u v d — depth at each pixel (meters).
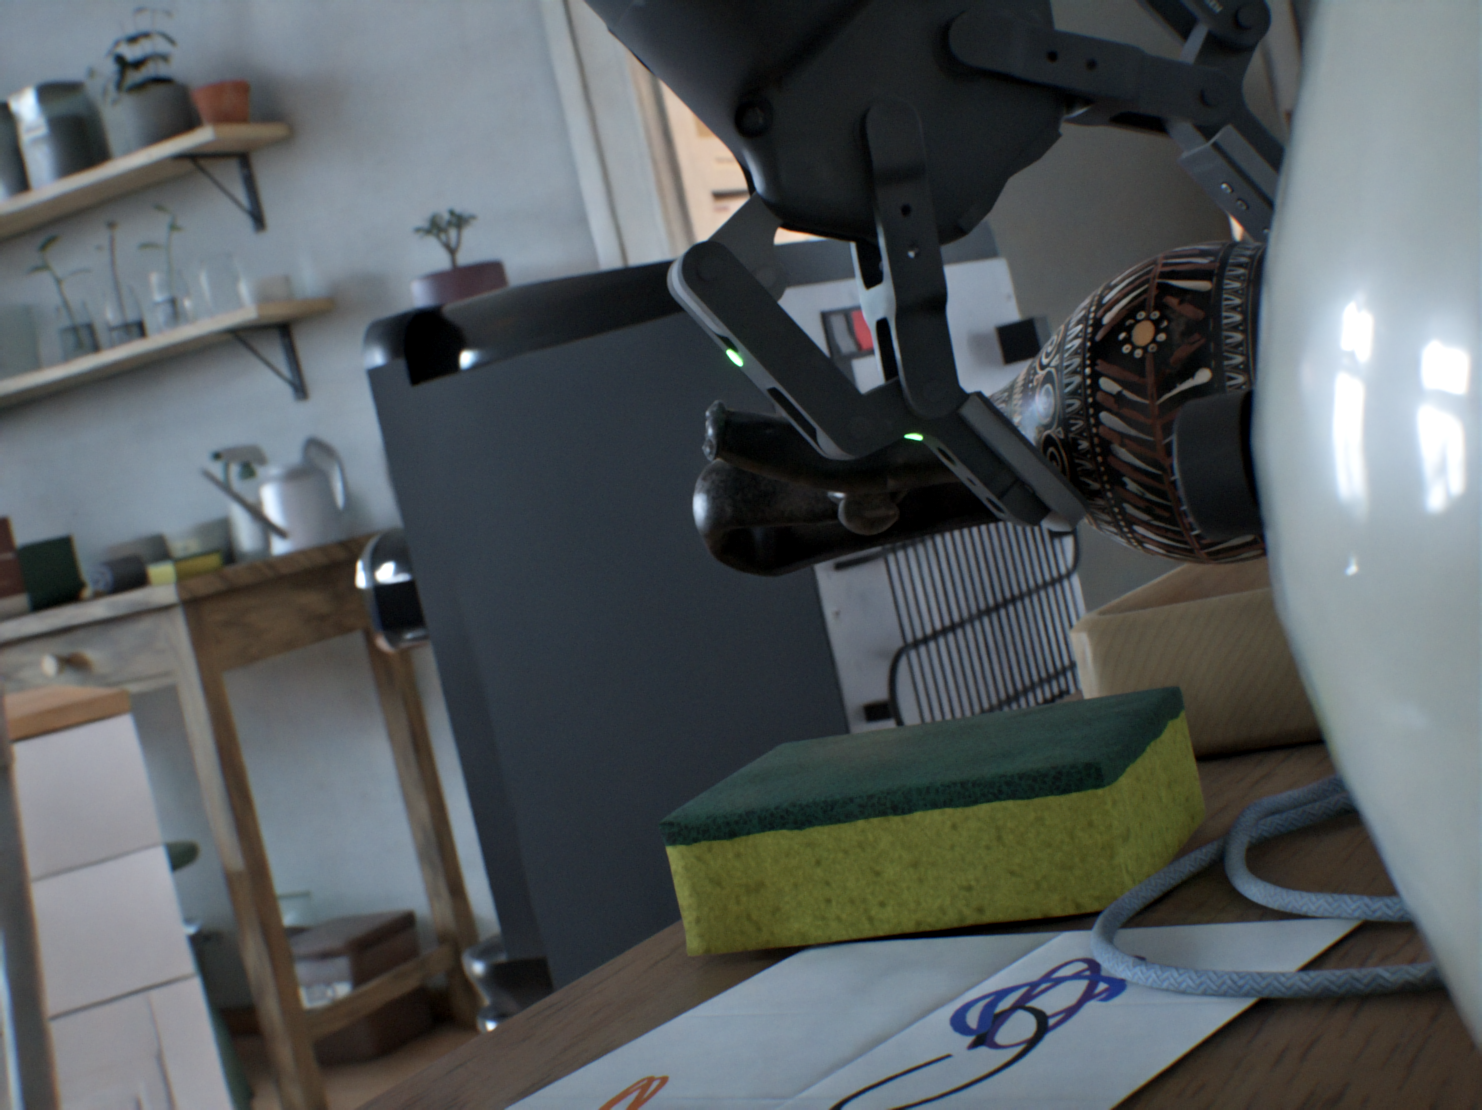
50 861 2.183
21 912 1.660
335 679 4.232
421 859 4.069
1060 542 1.495
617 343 1.300
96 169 4.048
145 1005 2.209
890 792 0.479
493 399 1.348
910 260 0.513
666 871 1.342
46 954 2.178
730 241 0.520
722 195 4.207
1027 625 1.434
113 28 4.239
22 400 4.460
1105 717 0.501
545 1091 0.430
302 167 4.079
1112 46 0.519
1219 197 0.550
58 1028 2.178
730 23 0.496
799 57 0.510
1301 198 0.220
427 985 4.243
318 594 3.920
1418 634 0.199
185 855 3.712
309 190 4.080
